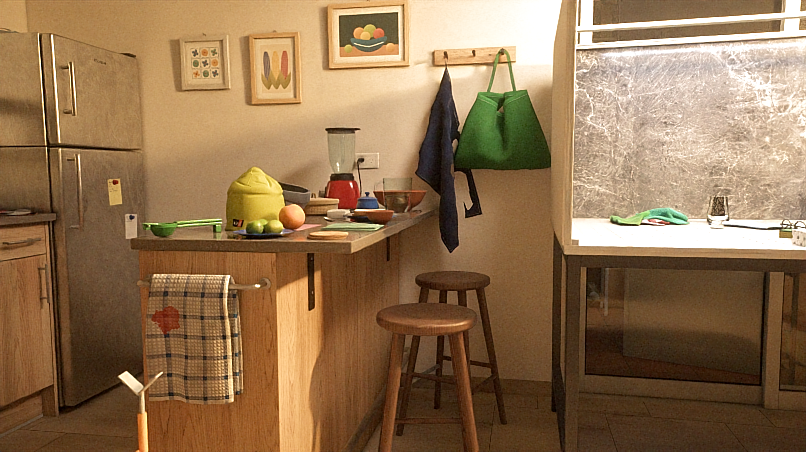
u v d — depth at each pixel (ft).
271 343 5.010
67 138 8.746
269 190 5.793
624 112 8.459
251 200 5.708
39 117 8.610
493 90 9.239
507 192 9.340
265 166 10.084
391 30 9.423
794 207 8.146
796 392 8.932
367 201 7.636
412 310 6.167
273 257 4.935
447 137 9.056
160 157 10.445
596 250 5.451
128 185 10.062
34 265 8.487
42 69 8.572
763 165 8.172
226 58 9.967
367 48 9.528
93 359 9.320
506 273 9.459
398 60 9.453
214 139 10.218
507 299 9.494
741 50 8.099
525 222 9.328
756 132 8.152
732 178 8.262
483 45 9.206
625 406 9.117
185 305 4.819
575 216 8.722
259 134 10.052
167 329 4.873
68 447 7.918
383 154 9.669
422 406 9.132
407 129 9.555
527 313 9.453
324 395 6.198
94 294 9.315
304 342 5.612
